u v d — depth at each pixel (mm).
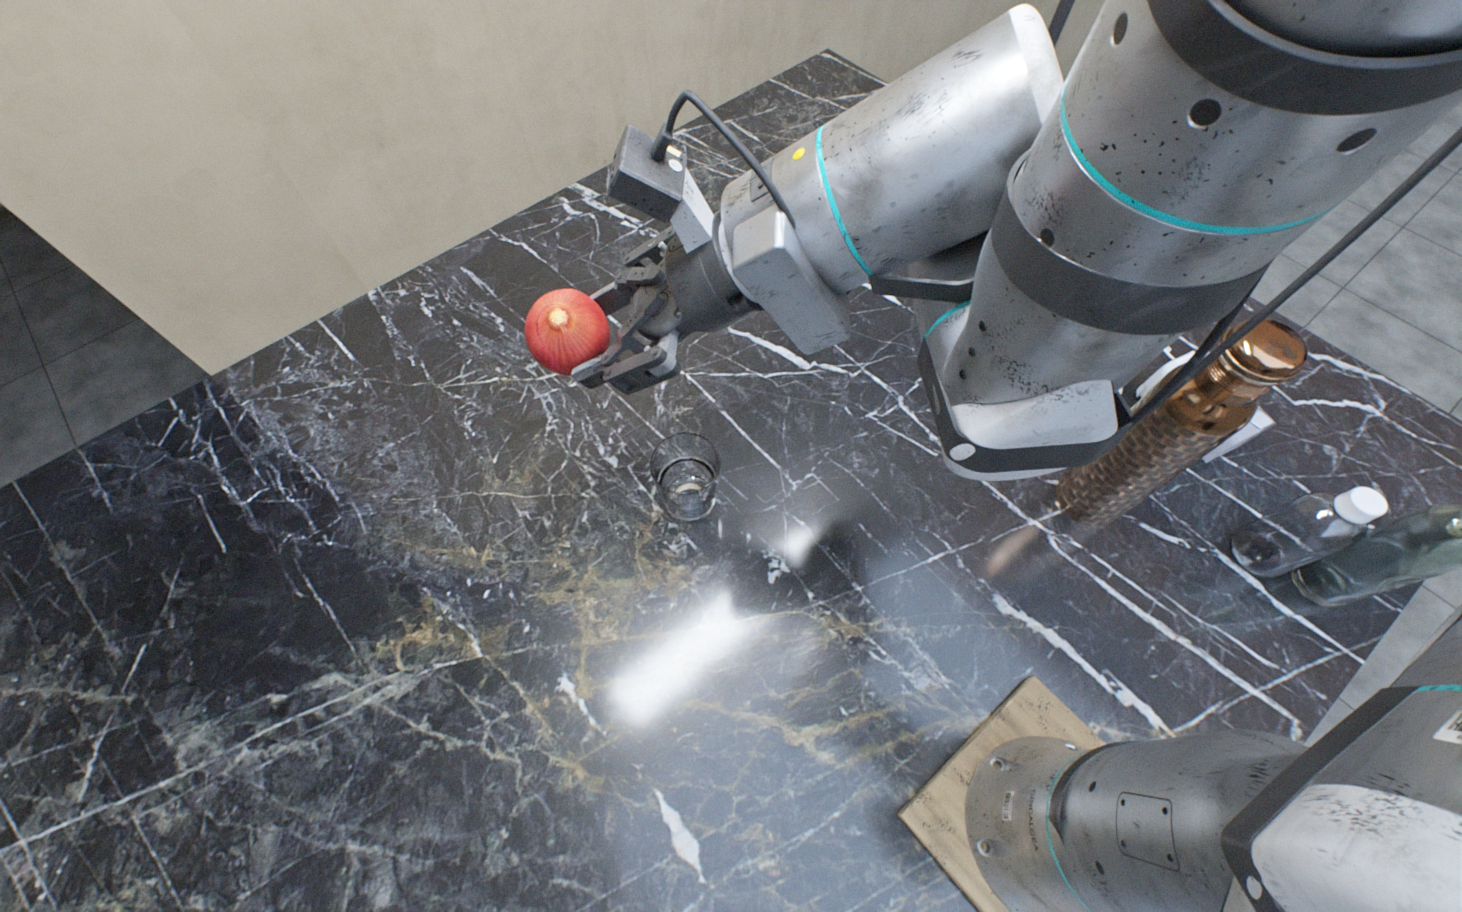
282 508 737
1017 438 347
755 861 558
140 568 706
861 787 583
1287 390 773
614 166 372
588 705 624
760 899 545
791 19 1128
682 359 822
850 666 634
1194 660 627
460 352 838
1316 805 233
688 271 421
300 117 747
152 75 640
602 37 922
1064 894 444
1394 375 1719
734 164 1002
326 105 756
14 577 705
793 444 757
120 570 706
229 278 817
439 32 781
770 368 811
